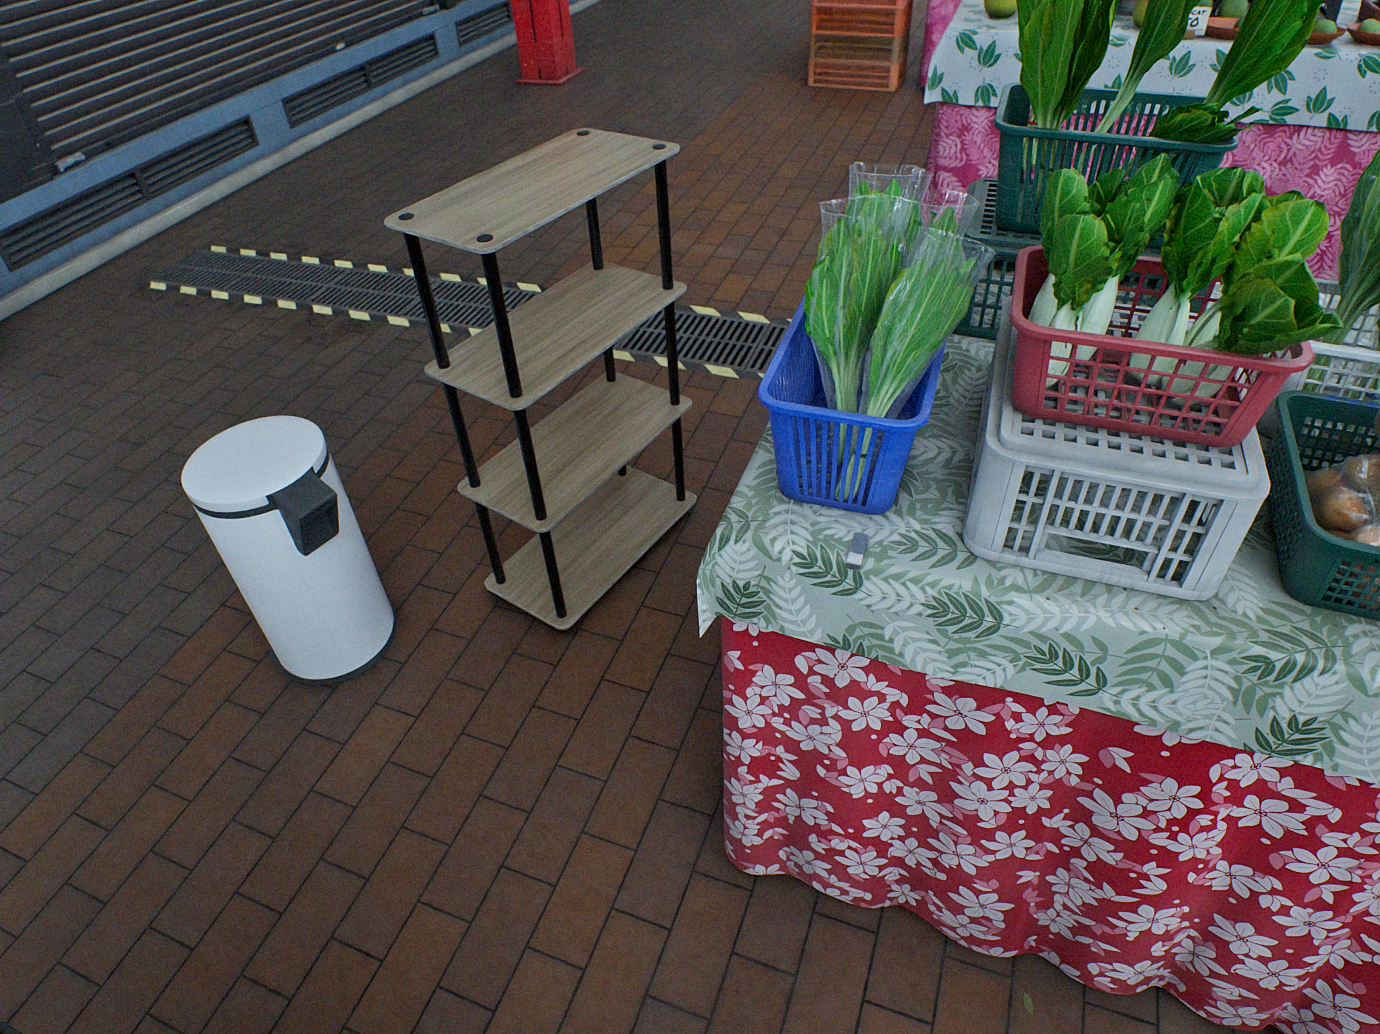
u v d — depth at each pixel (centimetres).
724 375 300.1
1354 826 101.5
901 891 152.5
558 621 212.6
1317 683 90.0
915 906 153.3
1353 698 89.4
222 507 169.6
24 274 384.5
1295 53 108.4
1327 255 305.0
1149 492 90.8
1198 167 117.2
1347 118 276.4
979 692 111.5
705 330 324.4
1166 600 97.1
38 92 380.0
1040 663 103.2
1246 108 286.0
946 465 117.8
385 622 213.3
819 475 117.6
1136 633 95.5
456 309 350.1
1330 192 292.8
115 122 417.9
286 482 172.4
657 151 177.6
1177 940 130.2
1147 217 88.3
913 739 124.1
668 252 194.2
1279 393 113.0
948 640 106.1
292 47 512.8
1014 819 124.9
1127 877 121.4
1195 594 96.0
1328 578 91.1
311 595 189.5
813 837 147.7
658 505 243.2
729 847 161.8
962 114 323.8
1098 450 92.2
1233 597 96.8
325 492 172.9
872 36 527.3
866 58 537.8
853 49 564.9
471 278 371.0
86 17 393.4
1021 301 92.4
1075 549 104.2
